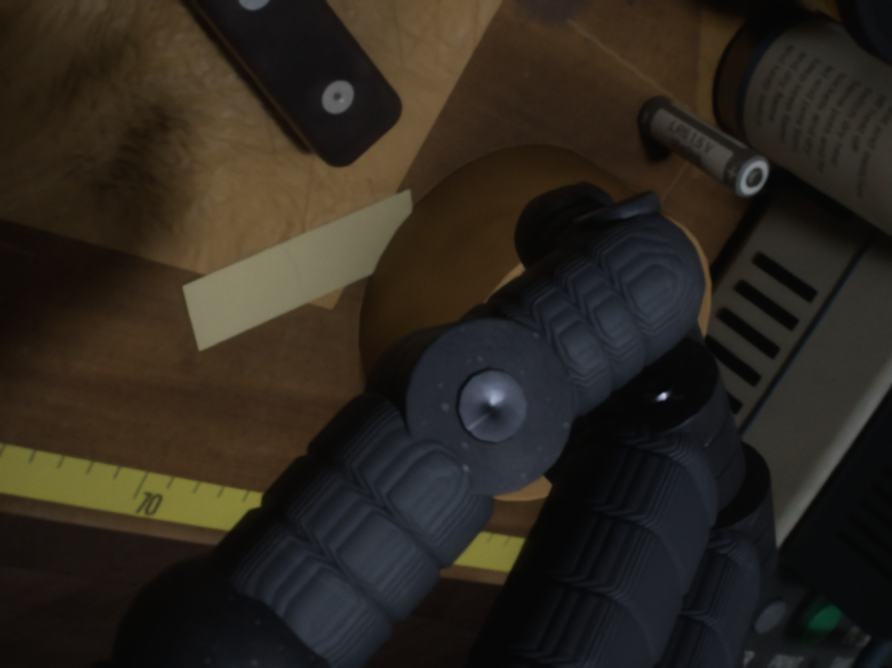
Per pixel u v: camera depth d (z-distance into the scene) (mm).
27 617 1557
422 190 407
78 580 1573
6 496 378
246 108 357
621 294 133
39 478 381
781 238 484
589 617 127
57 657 1618
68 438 380
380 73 352
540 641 126
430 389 125
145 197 353
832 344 460
